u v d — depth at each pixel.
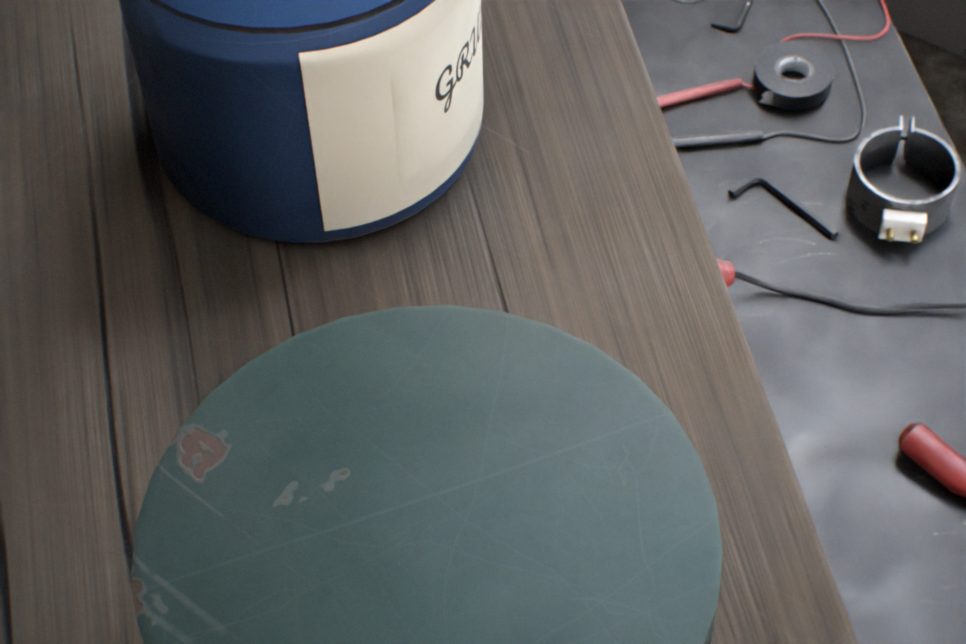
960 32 2.966
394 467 0.324
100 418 0.428
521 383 0.334
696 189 1.704
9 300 0.451
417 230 0.462
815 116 1.759
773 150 1.732
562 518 0.316
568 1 0.512
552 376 0.335
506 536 0.314
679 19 1.846
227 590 0.309
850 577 1.448
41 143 0.483
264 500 0.320
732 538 0.404
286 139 0.424
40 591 0.400
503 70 0.496
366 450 0.326
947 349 1.584
